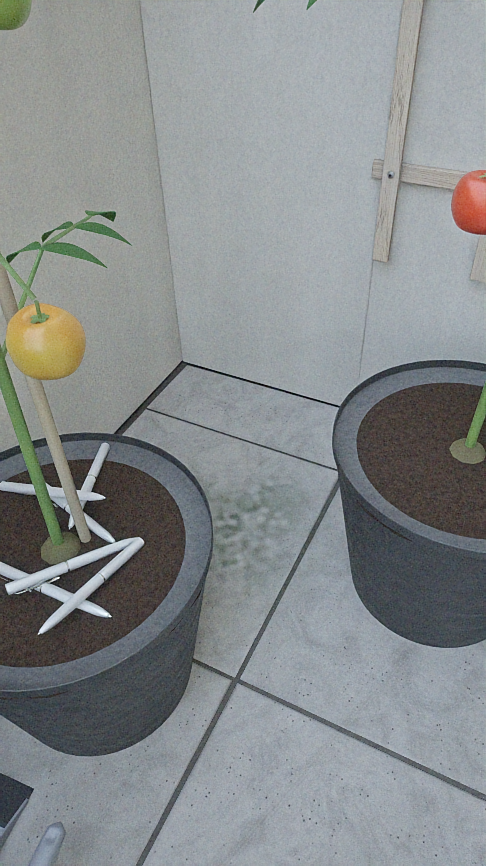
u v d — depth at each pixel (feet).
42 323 1.367
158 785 2.358
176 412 3.925
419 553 2.168
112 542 2.138
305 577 3.015
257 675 2.663
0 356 1.615
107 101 2.906
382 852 2.183
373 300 3.333
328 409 3.906
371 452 2.438
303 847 2.201
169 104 3.154
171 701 2.423
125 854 2.198
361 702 2.567
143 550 2.127
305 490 3.417
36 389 1.699
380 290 3.277
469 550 2.028
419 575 2.281
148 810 2.297
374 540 2.336
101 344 3.409
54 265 2.901
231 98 2.991
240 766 2.402
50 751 2.459
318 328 3.610
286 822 2.259
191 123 3.165
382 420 2.571
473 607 2.364
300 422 3.824
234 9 2.736
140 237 3.449
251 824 2.258
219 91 2.996
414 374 2.780
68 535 2.154
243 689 2.622
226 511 3.323
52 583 2.042
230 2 2.725
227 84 2.957
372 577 2.570
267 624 2.846
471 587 2.230
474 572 2.138
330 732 2.484
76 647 1.872
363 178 2.947
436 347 3.340
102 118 2.908
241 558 3.100
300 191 3.131
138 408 3.995
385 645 2.747
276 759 2.416
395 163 2.774
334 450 2.378
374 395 2.686
